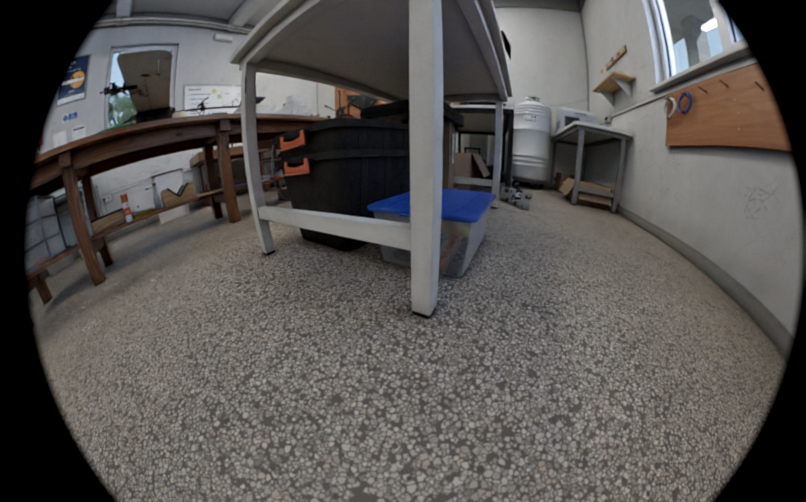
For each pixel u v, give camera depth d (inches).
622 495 2.78
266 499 4.00
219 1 38.58
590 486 4.00
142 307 12.70
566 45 70.43
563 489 4.41
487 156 119.01
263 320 15.09
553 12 62.81
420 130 11.21
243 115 19.02
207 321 13.71
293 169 23.93
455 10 13.52
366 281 21.40
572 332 13.59
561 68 78.58
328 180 23.39
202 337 11.93
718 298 11.25
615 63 43.38
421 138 11.37
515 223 40.16
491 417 8.77
